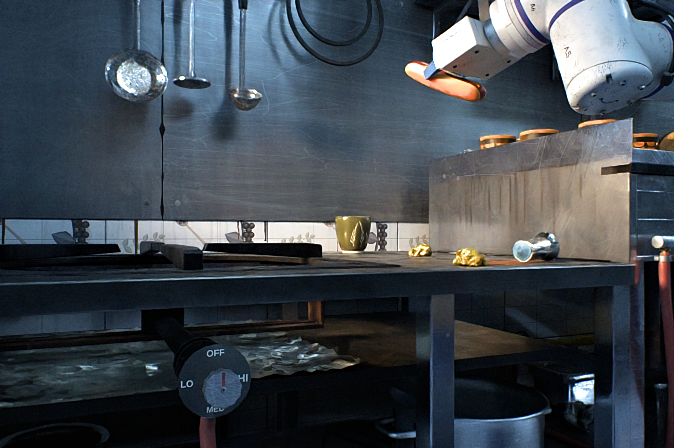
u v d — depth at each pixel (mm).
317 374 776
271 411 1451
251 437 1300
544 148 1162
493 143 1382
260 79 1438
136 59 1254
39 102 1235
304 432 1353
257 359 900
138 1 1251
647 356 2022
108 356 930
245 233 1424
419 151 1631
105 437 1019
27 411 632
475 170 1366
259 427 1437
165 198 1342
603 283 890
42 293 569
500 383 1113
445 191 1479
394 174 1597
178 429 1356
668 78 711
